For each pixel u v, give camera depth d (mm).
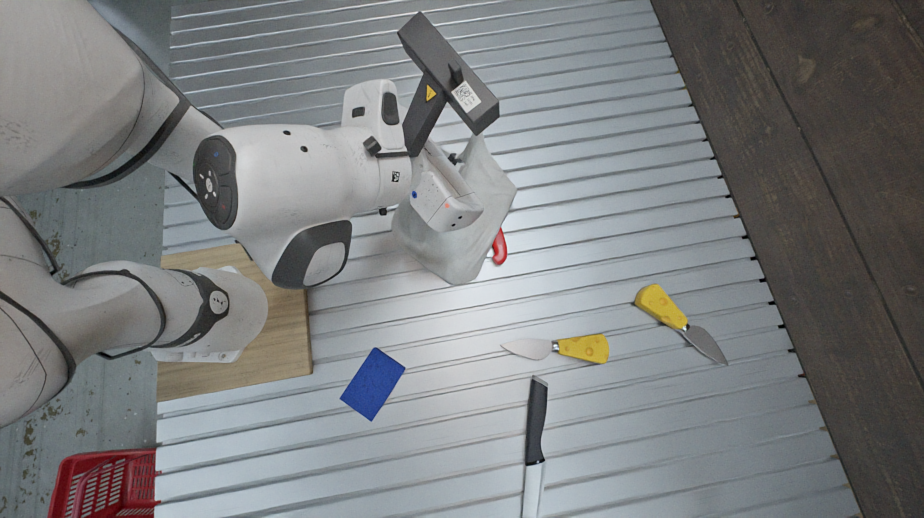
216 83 698
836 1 435
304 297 574
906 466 445
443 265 577
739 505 511
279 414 542
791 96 506
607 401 547
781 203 548
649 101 687
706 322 578
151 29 1863
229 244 597
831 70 453
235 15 742
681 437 534
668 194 637
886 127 409
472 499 523
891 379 446
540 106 684
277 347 553
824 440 533
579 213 627
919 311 408
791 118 512
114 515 1232
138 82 139
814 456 527
